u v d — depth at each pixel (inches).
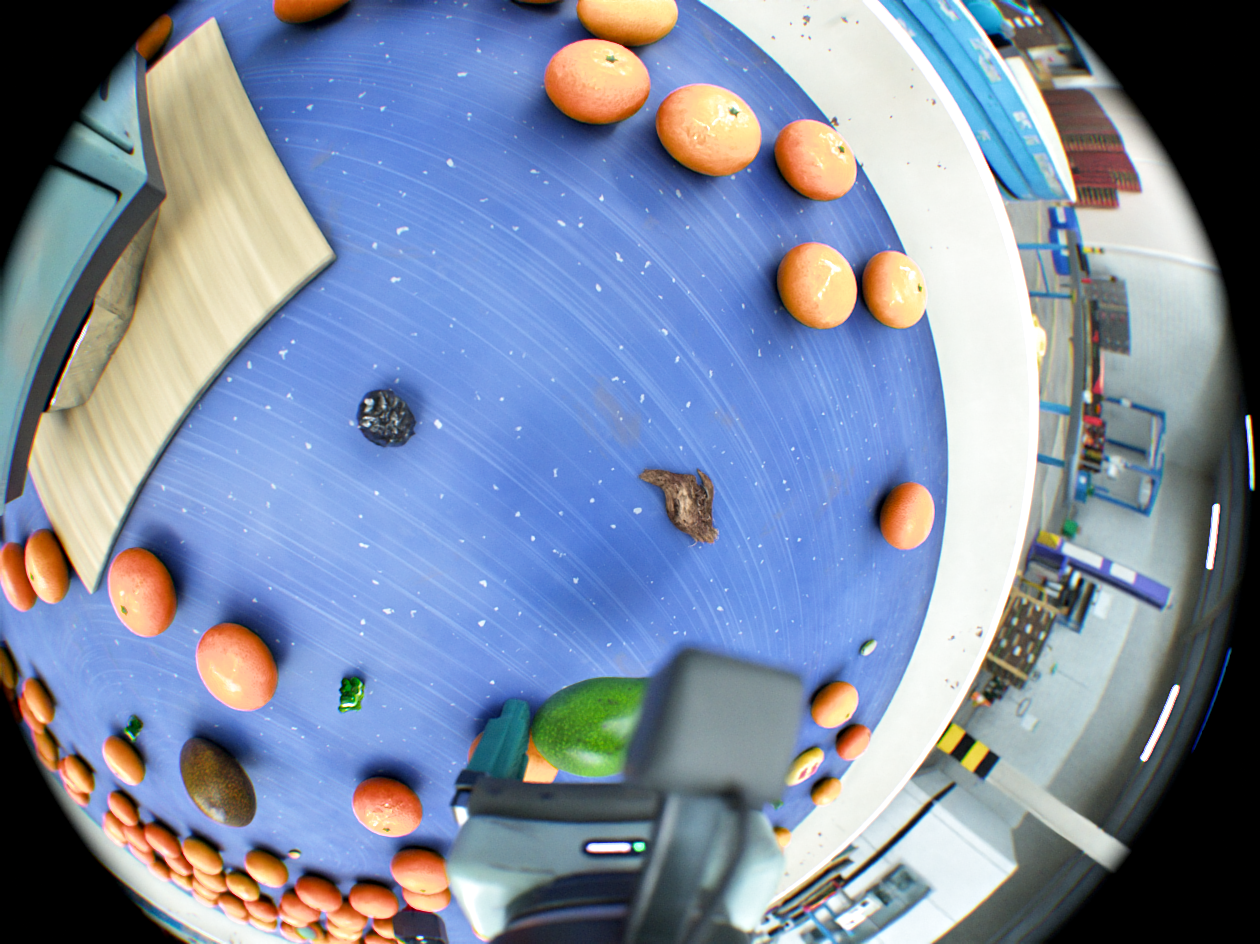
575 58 5.49
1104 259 100.20
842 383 12.15
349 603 8.52
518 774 6.06
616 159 8.14
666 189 8.74
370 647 8.93
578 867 2.89
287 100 4.66
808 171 8.28
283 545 7.63
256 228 5.36
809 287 8.94
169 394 5.35
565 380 9.16
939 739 109.39
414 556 8.88
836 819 22.04
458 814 4.11
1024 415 11.73
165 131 2.72
